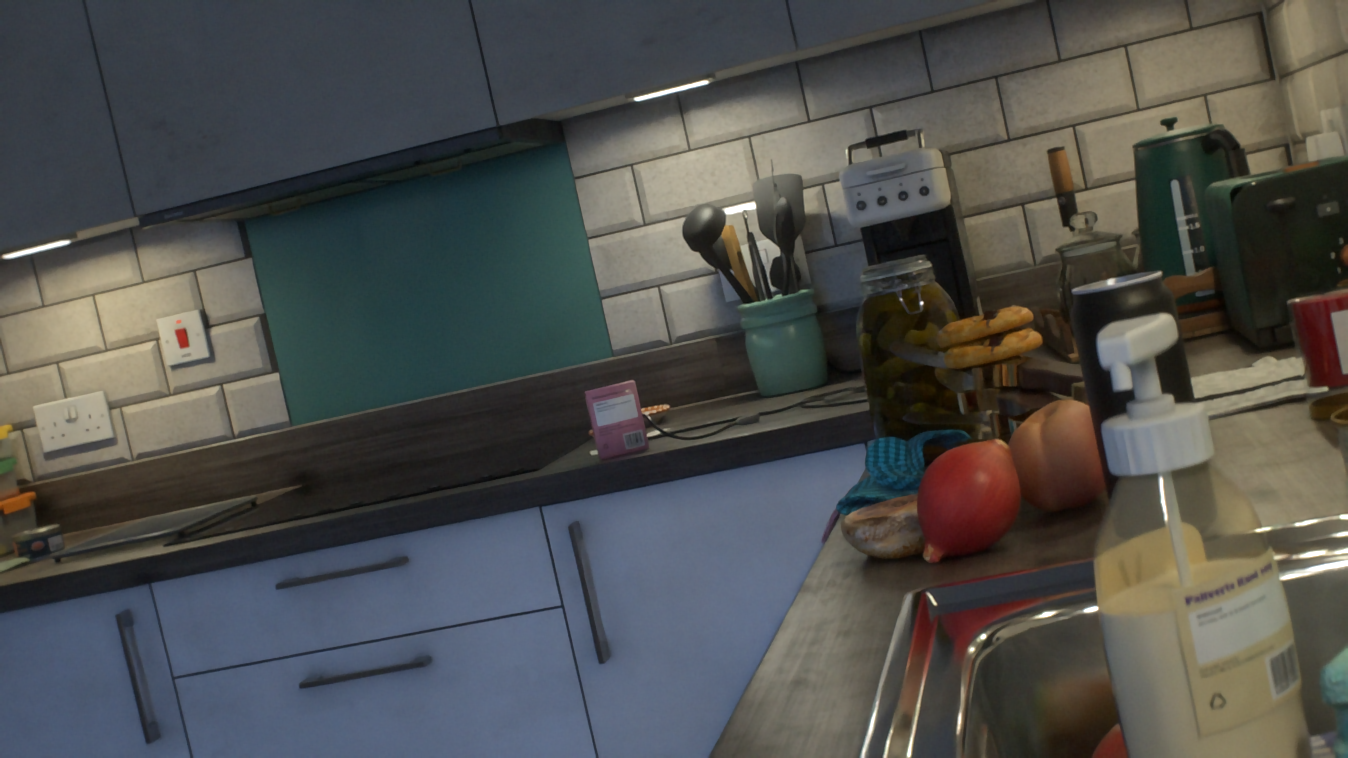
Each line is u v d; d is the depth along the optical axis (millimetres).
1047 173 2813
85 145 2734
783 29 2496
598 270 2980
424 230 3038
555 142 2938
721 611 2382
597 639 2391
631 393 2423
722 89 2906
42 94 2741
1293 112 2648
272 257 3100
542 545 2425
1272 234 1937
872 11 2468
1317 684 1024
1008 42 2804
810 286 2909
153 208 2722
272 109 2665
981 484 1204
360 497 2630
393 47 2617
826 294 2905
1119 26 2767
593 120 2955
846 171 2481
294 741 2532
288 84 2656
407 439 3071
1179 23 2749
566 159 2974
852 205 2482
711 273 2947
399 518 2440
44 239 2766
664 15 2529
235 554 2496
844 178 2483
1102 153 2792
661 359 2963
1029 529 1274
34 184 2759
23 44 2739
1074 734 1045
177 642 2554
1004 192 2829
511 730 2462
